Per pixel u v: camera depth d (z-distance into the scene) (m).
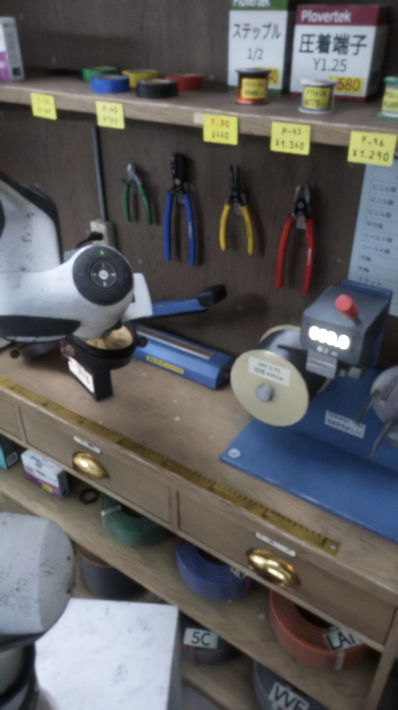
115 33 0.986
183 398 1.096
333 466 0.918
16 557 0.446
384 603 0.793
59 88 0.863
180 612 1.385
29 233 0.609
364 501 0.854
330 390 0.905
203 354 1.137
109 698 0.707
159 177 1.081
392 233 0.866
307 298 1.016
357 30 0.696
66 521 1.356
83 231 1.282
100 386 1.072
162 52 0.951
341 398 0.899
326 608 0.877
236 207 0.992
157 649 0.759
